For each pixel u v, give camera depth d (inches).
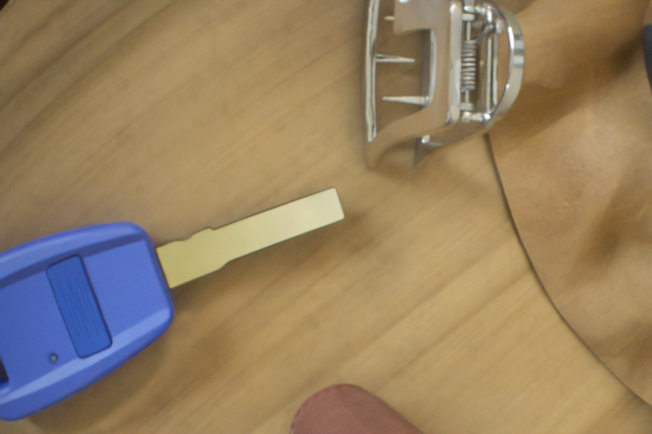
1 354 4.95
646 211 7.38
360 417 5.56
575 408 8.01
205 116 5.71
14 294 4.90
